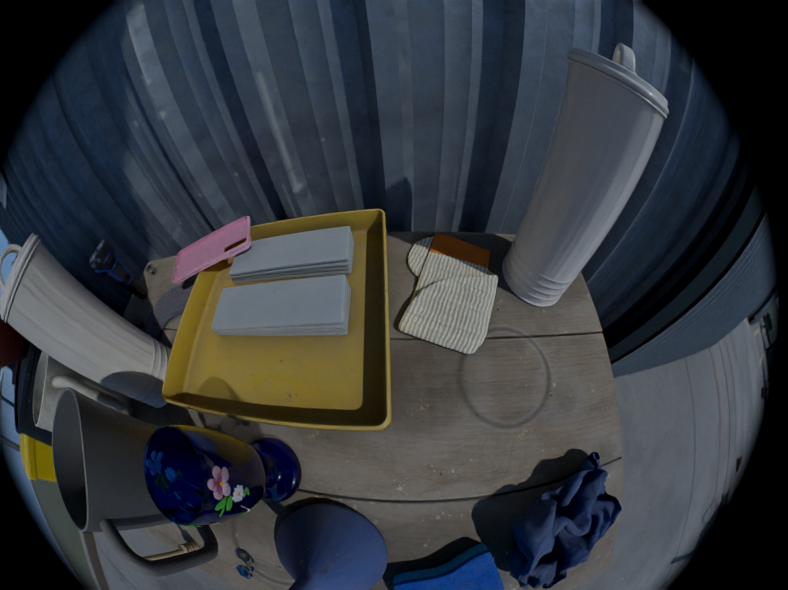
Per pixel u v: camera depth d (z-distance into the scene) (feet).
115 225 1.281
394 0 0.407
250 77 0.664
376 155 1.119
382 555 0.515
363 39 0.595
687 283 1.429
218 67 0.623
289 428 0.811
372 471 0.717
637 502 1.636
